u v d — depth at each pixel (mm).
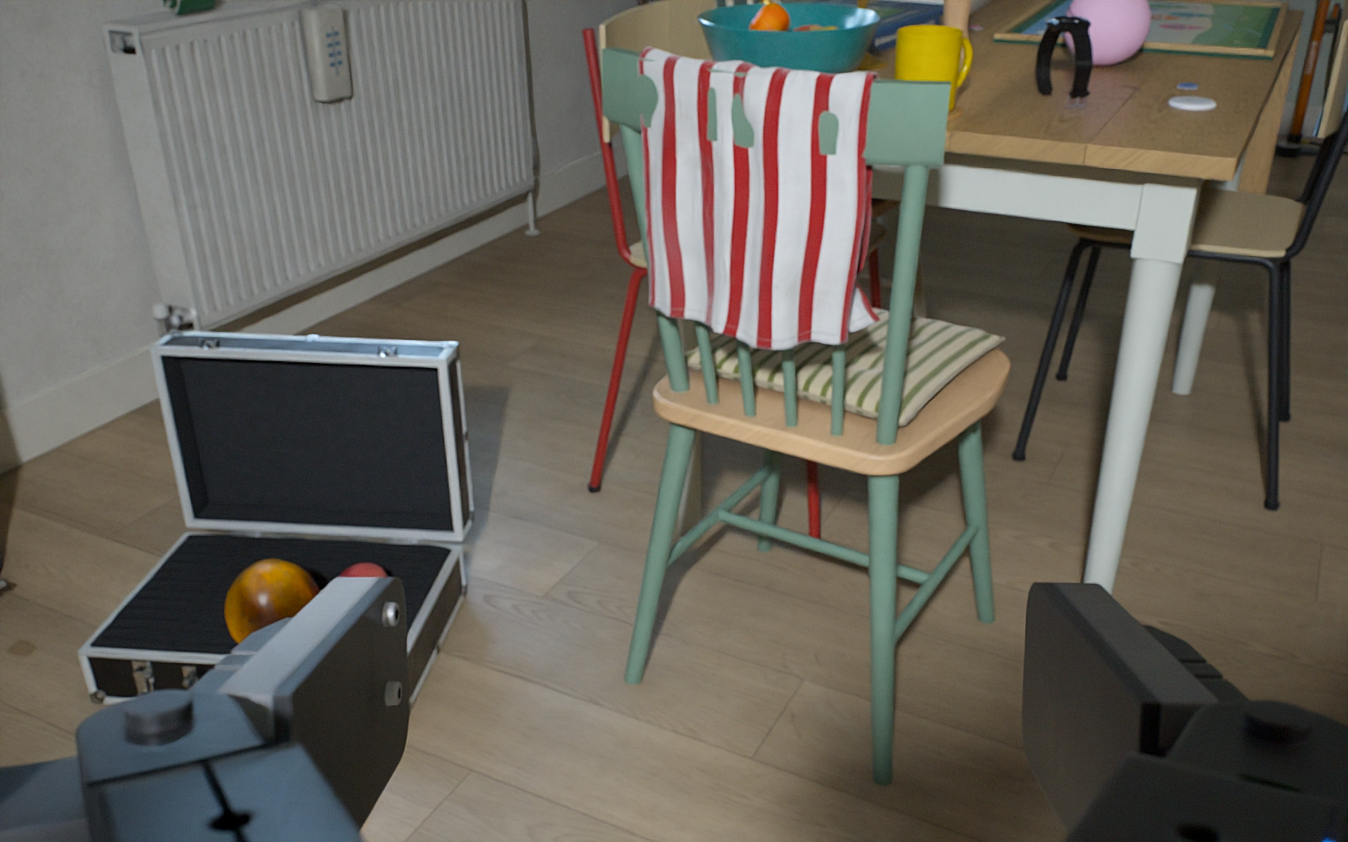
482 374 2658
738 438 1459
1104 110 1566
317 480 1919
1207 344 2780
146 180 2357
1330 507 2138
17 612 1881
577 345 2801
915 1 2258
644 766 1567
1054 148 1431
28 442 2308
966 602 1886
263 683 107
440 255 3292
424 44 2892
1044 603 133
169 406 1826
